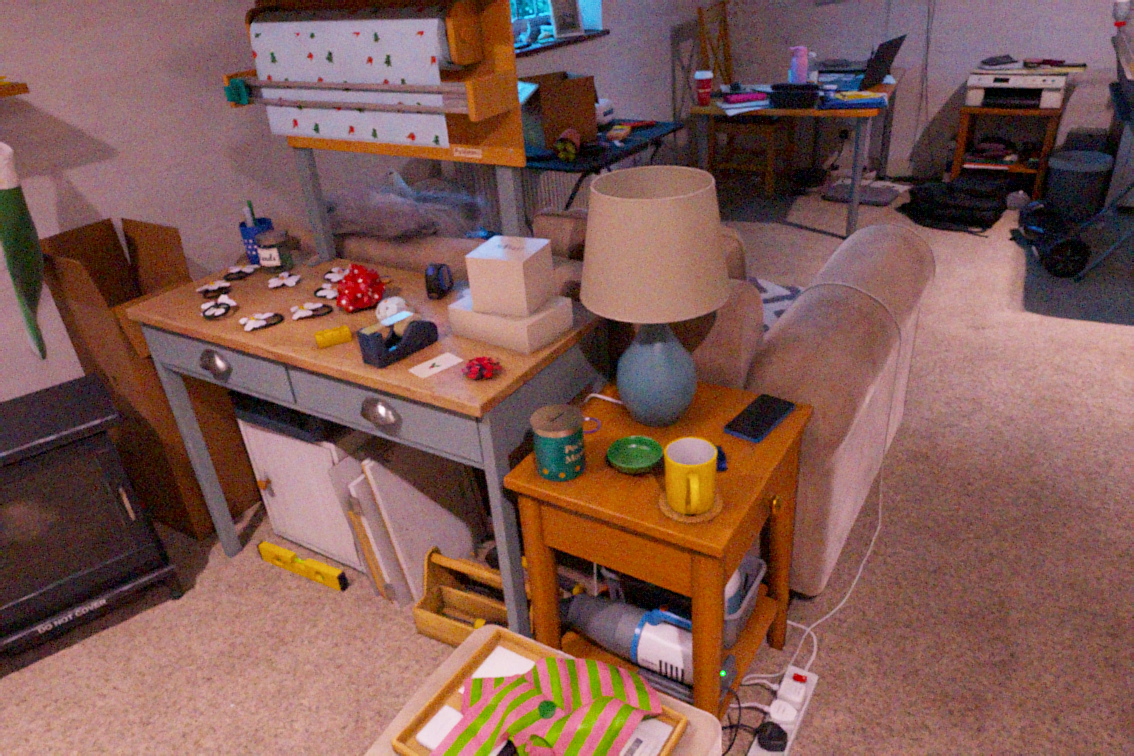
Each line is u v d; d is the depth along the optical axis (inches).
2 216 67.68
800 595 75.40
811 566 68.48
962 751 60.30
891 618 72.18
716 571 47.89
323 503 79.02
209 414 86.16
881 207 174.11
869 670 67.36
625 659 62.21
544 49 142.18
